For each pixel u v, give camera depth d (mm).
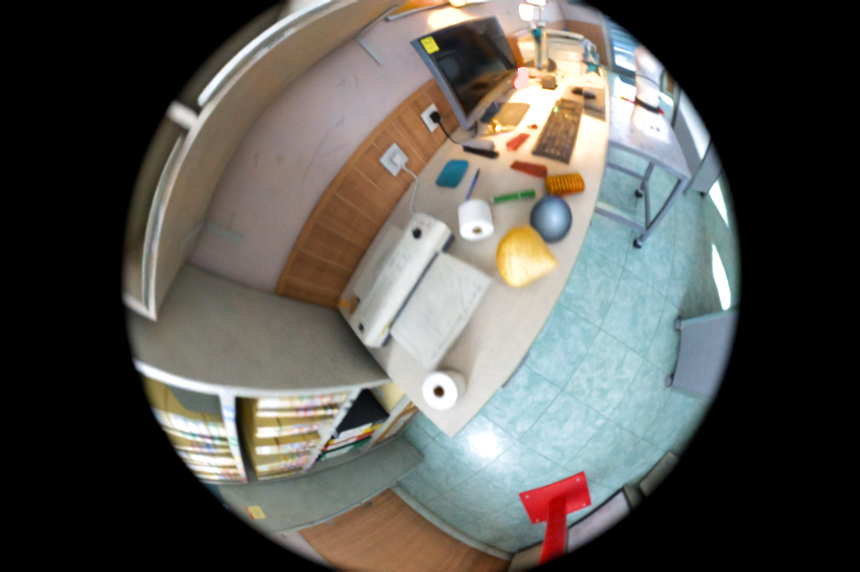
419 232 462
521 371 926
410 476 938
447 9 251
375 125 476
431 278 469
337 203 523
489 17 224
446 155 642
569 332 860
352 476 574
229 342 215
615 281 782
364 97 395
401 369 468
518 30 467
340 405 407
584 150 381
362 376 438
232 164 243
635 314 661
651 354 523
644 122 245
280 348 323
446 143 669
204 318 191
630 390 535
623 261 775
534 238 308
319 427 370
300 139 350
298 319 467
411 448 1004
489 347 385
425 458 963
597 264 868
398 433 1038
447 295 435
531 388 863
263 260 423
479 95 440
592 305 830
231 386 154
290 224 448
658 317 555
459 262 445
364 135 472
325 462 552
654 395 409
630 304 695
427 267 485
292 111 287
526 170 449
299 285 541
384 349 513
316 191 463
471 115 470
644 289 657
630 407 489
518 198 448
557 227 361
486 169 532
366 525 421
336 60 261
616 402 561
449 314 418
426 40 231
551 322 930
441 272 461
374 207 626
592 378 703
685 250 471
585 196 360
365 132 469
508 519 472
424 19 269
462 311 406
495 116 580
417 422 1097
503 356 364
